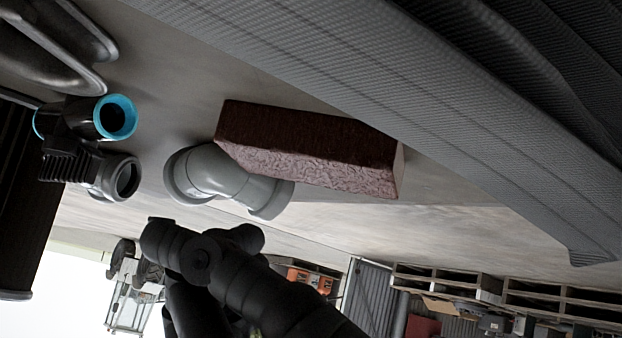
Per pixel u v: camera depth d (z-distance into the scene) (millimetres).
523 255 4310
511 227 3477
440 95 140
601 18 164
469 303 5951
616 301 5368
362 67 134
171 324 225
